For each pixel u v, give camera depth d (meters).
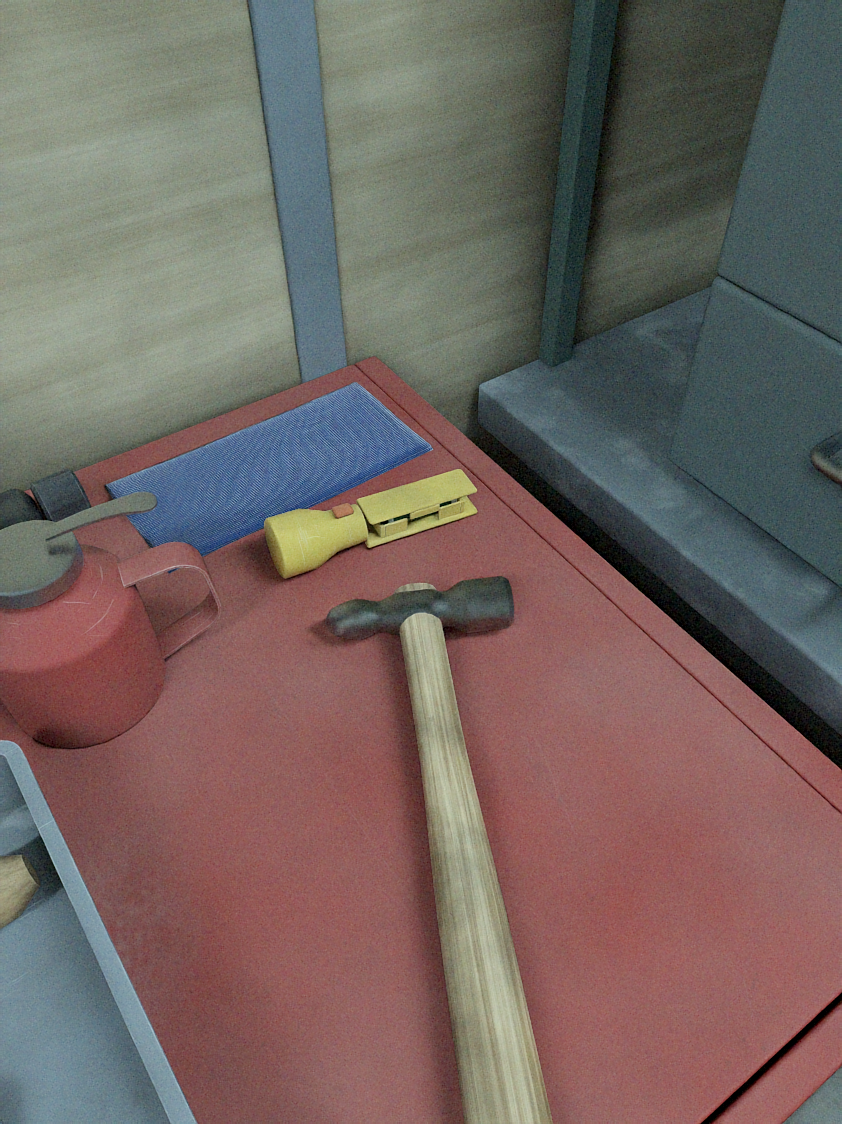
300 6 0.492
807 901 0.387
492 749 0.441
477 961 0.347
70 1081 0.341
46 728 0.429
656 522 0.650
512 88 0.611
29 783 0.381
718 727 0.449
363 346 0.680
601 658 0.479
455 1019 0.338
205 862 0.403
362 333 0.671
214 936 0.380
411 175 0.608
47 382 0.549
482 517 0.556
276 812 0.419
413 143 0.593
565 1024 0.354
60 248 0.503
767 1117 0.334
